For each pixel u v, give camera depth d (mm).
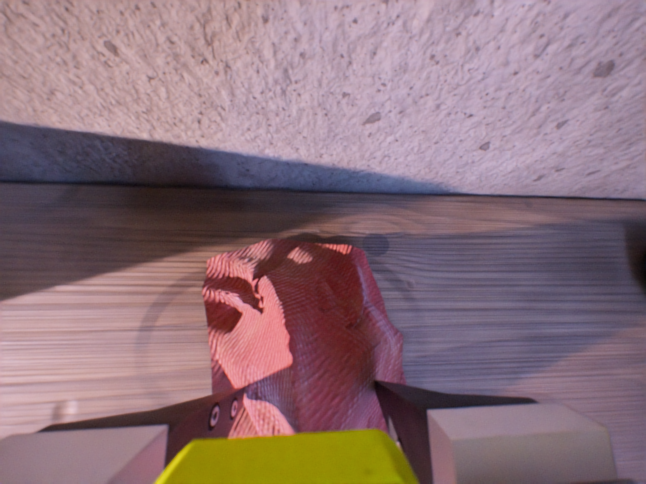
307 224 170
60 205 160
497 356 148
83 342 132
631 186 189
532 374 146
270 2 76
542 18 81
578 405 142
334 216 174
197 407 73
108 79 99
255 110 115
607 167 164
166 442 55
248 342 119
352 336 117
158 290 145
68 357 129
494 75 100
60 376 126
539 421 53
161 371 130
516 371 146
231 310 141
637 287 173
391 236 172
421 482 63
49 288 141
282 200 175
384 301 154
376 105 114
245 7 77
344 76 100
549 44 89
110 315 138
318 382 96
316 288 133
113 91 105
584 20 82
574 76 101
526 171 167
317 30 84
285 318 103
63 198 162
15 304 136
